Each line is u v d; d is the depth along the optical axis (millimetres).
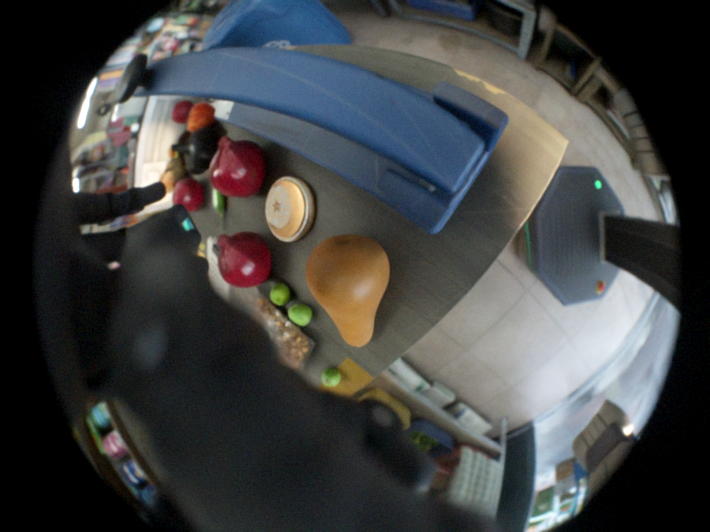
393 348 209
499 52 356
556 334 645
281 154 205
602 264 322
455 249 152
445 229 152
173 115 245
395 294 190
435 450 782
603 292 331
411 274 177
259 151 184
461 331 911
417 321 187
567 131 371
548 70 238
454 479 453
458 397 1013
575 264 394
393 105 57
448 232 151
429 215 73
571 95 247
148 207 396
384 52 114
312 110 61
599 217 294
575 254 388
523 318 734
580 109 256
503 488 486
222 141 157
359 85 54
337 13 551
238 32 276
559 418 641
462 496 362
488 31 273
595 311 492
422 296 177
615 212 237
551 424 678
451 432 755
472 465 505
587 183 294
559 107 338
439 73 105
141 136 232
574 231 374
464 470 473
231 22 200
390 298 193
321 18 386
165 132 299
